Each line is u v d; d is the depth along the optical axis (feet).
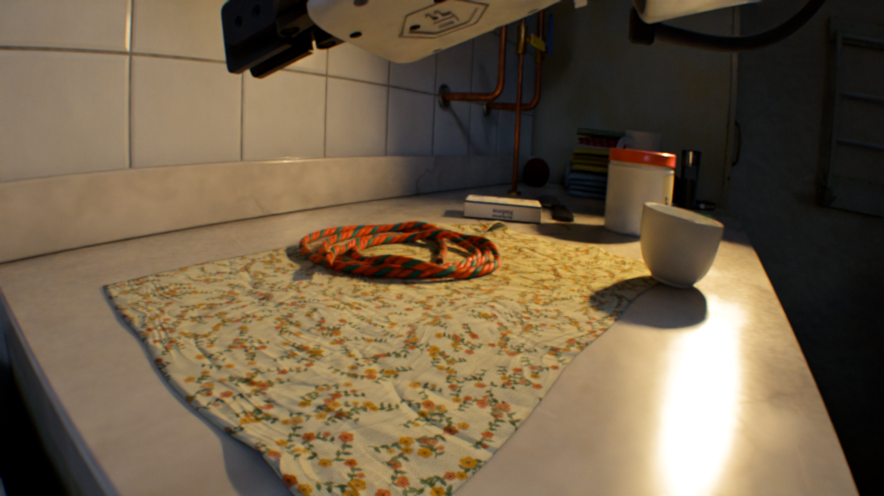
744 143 4.703
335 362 0.735
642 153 1.930
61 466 0.734
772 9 4.309
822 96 4.152
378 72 2.497
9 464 1.091
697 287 1.291
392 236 1.552
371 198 2.490
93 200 1.257
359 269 1.185
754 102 4.579
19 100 1.047
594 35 4.099
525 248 1.553
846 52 3.932
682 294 1.215
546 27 4.332
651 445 0.564
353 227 1.684
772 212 4.622
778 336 0.934
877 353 4.078
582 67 4.205
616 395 0.688
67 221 1.188
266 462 0.491
